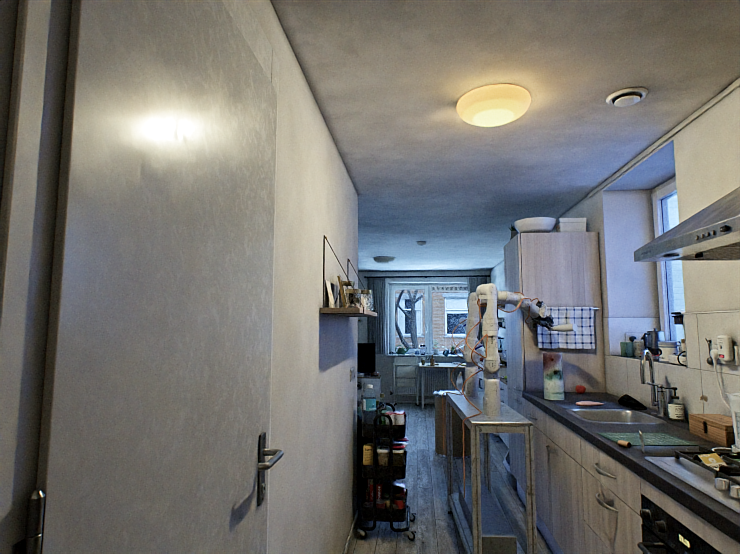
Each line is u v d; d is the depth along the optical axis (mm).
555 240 3494
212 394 974
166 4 807
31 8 541
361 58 1797
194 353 897
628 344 3111
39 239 550
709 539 1232
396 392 8264
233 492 1080
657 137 2545
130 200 700
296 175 1784
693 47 1724
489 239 5549
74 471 581
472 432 2446
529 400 3180
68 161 578
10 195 512
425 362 8491
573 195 3677
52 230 570
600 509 1970
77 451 587
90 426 610
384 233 5198
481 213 4269
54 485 549
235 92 1114
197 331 910
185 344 863
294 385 1727
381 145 2664
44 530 534
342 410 2821
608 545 1890
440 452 5006
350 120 2340
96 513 620
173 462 816
